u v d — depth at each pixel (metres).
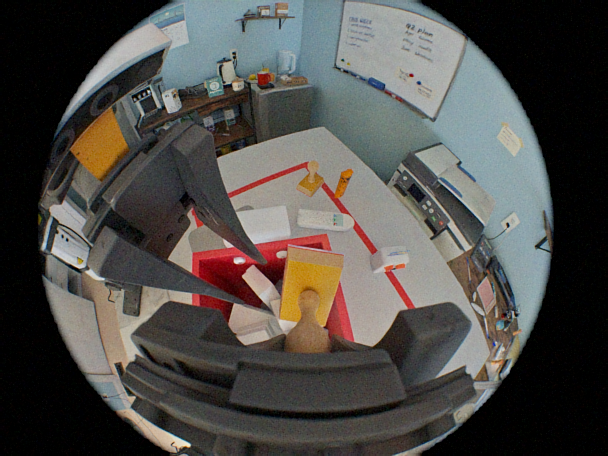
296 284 0.177
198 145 0.077
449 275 0.465
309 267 0.171
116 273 0.055
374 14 0.514
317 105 1.541
